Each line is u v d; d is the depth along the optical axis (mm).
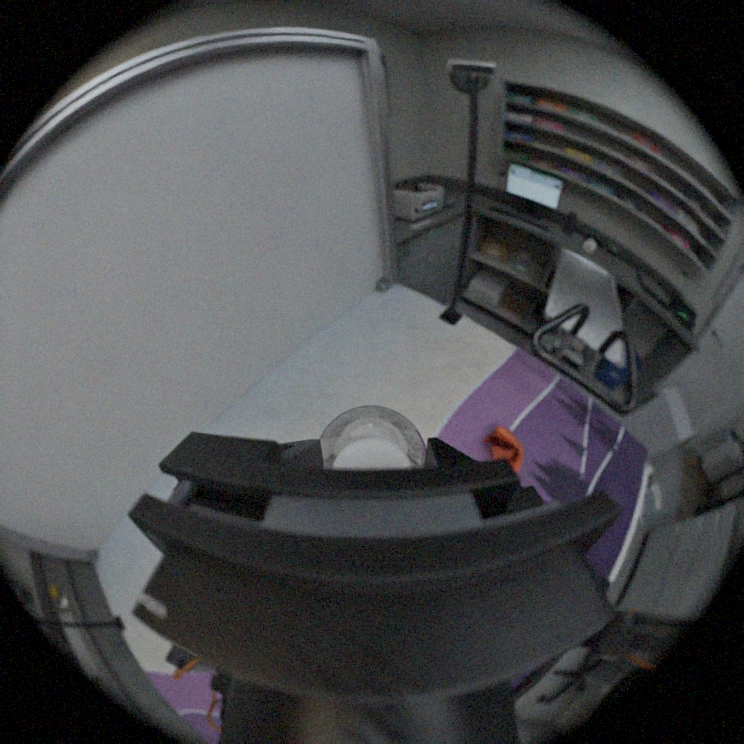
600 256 847
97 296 218
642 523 553
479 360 616
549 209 1102
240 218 371
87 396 258
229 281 438
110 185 135
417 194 955
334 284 682
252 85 175
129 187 167
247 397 634
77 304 186
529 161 882
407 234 971
